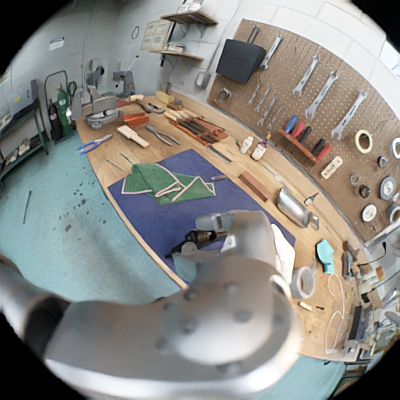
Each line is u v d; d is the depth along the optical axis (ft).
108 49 3.126
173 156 1.643
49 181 2.977
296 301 0.960
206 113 2.637
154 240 0.983
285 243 1.210
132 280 2.758
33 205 2.154
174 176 1.340
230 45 1.320
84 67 2.942
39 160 3.033
